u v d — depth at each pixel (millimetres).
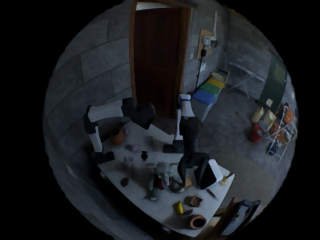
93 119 497
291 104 2118
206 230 827
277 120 2737
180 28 1243
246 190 1372
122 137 880
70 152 675
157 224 1066
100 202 600
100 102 804
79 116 675
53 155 316
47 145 264
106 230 221
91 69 597
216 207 605
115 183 686
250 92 3396
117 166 780
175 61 1602
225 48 3017
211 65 2567
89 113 473
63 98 489
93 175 1022
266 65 2394
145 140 964
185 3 774
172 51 1487
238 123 2438
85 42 421
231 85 3760
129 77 933
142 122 625
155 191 651
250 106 2997
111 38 576
